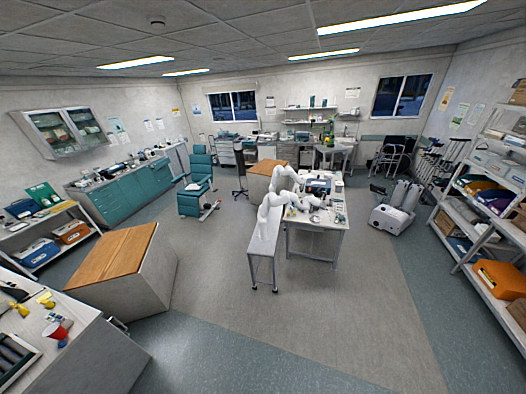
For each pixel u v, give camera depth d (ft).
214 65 10.927
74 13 3.029
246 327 6.124
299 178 7.674
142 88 13.902
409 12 4.350
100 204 10.401
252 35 5.312
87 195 9.779
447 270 7.323
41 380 3.259
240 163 16.130
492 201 6.248
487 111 8.139
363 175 14.980
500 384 4.599
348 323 5.999
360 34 6.361
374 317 6.091
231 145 16.899
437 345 5.346
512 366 4.857
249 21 4.165
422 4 4.064
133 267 5.563
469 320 5.816
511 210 5.517
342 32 5.877
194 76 16.214
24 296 4.509
